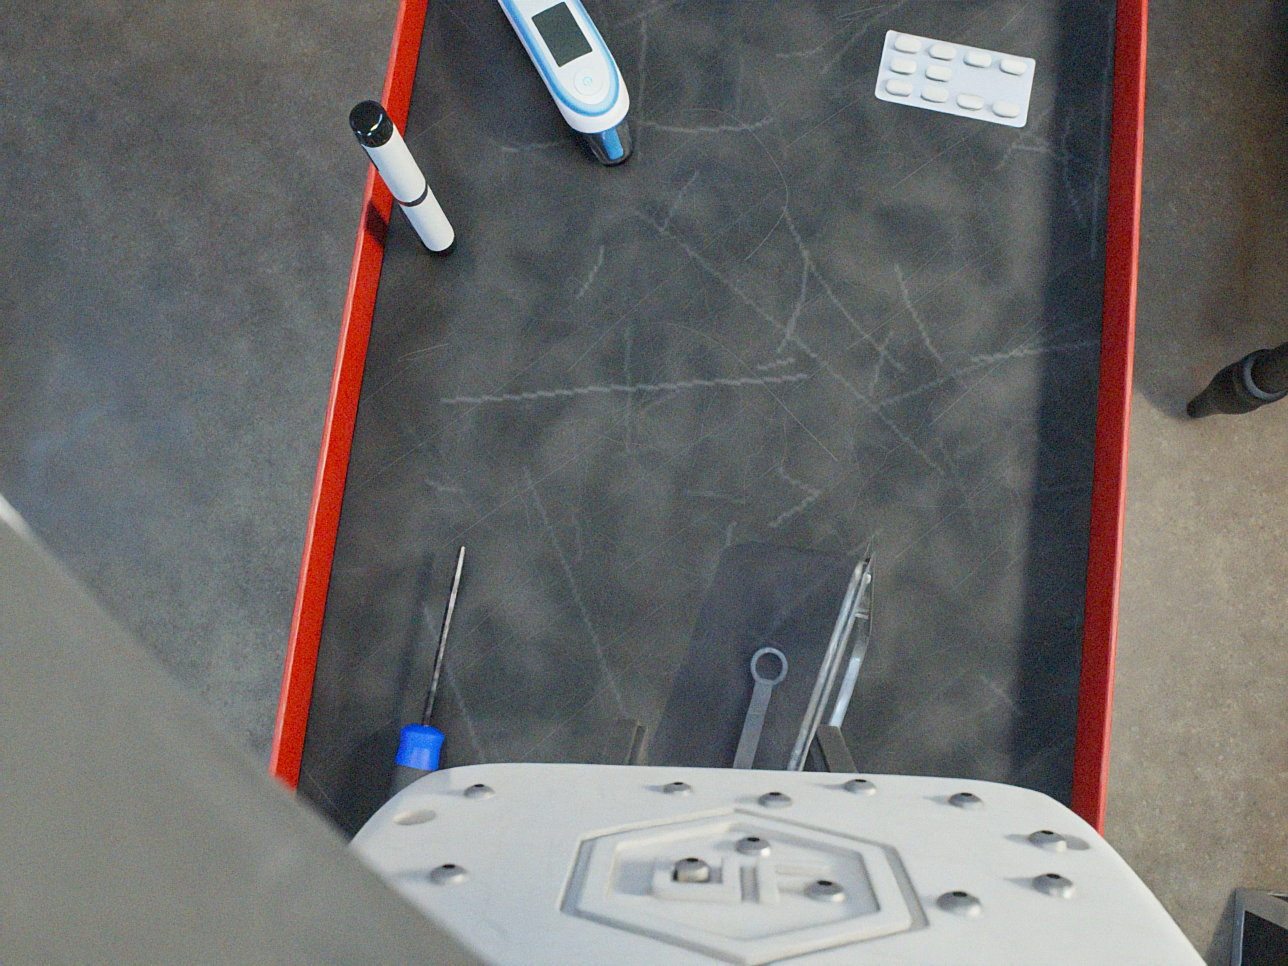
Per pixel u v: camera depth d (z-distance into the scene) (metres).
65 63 1.579
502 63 0.671
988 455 0.626
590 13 0.674
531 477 0.632
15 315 1.522
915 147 0.655
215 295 1.516
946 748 0.602
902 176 0.652
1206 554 1.422
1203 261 1.481
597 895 0.113
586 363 0.641
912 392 0.633
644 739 0.220
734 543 0.623
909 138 0.656
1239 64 1.523
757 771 0.157
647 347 0.641
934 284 0.642
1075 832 0.137
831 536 0.622
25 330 1.518
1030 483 0.623
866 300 0.641
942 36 0.665
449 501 0.631
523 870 0.120
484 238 0.654
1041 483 0.622
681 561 0.622
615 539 0.625
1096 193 0.647
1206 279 1.478
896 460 0.627
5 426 1.498
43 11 1.593
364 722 0.614
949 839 0.132
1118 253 0.621
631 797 0.144
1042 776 0.598
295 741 0.599
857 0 0.670
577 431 0.635
